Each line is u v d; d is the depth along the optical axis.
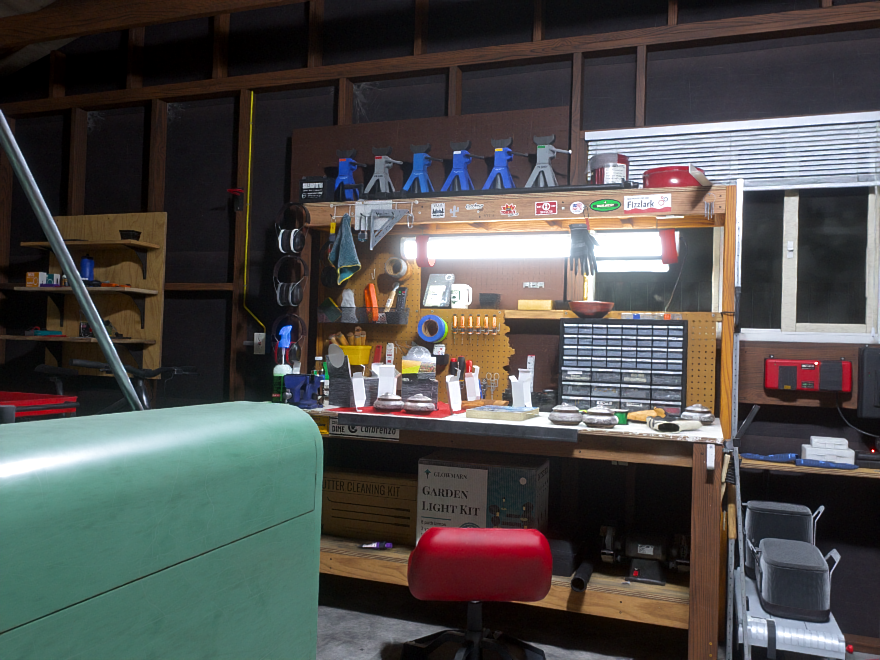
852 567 2.973
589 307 2.971
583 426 2.534
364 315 3.513
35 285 4.168
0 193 4.585
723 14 3.211
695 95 3.241
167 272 4.217
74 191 4.381
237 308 3.937
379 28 3.793
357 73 3.729
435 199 3.182
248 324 4.015
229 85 4.000
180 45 4.236
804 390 2.915
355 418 2.739
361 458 3.752
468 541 2.150
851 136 2.930
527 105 3.506
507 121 3.439
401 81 3.740
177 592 0.526
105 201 4.394
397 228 3.550
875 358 2.799
